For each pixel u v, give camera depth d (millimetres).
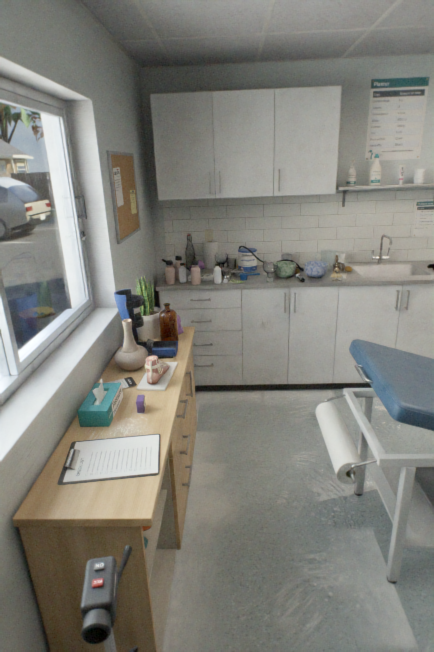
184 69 3161
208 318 3183
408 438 2780
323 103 2910
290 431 2899
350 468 1688
